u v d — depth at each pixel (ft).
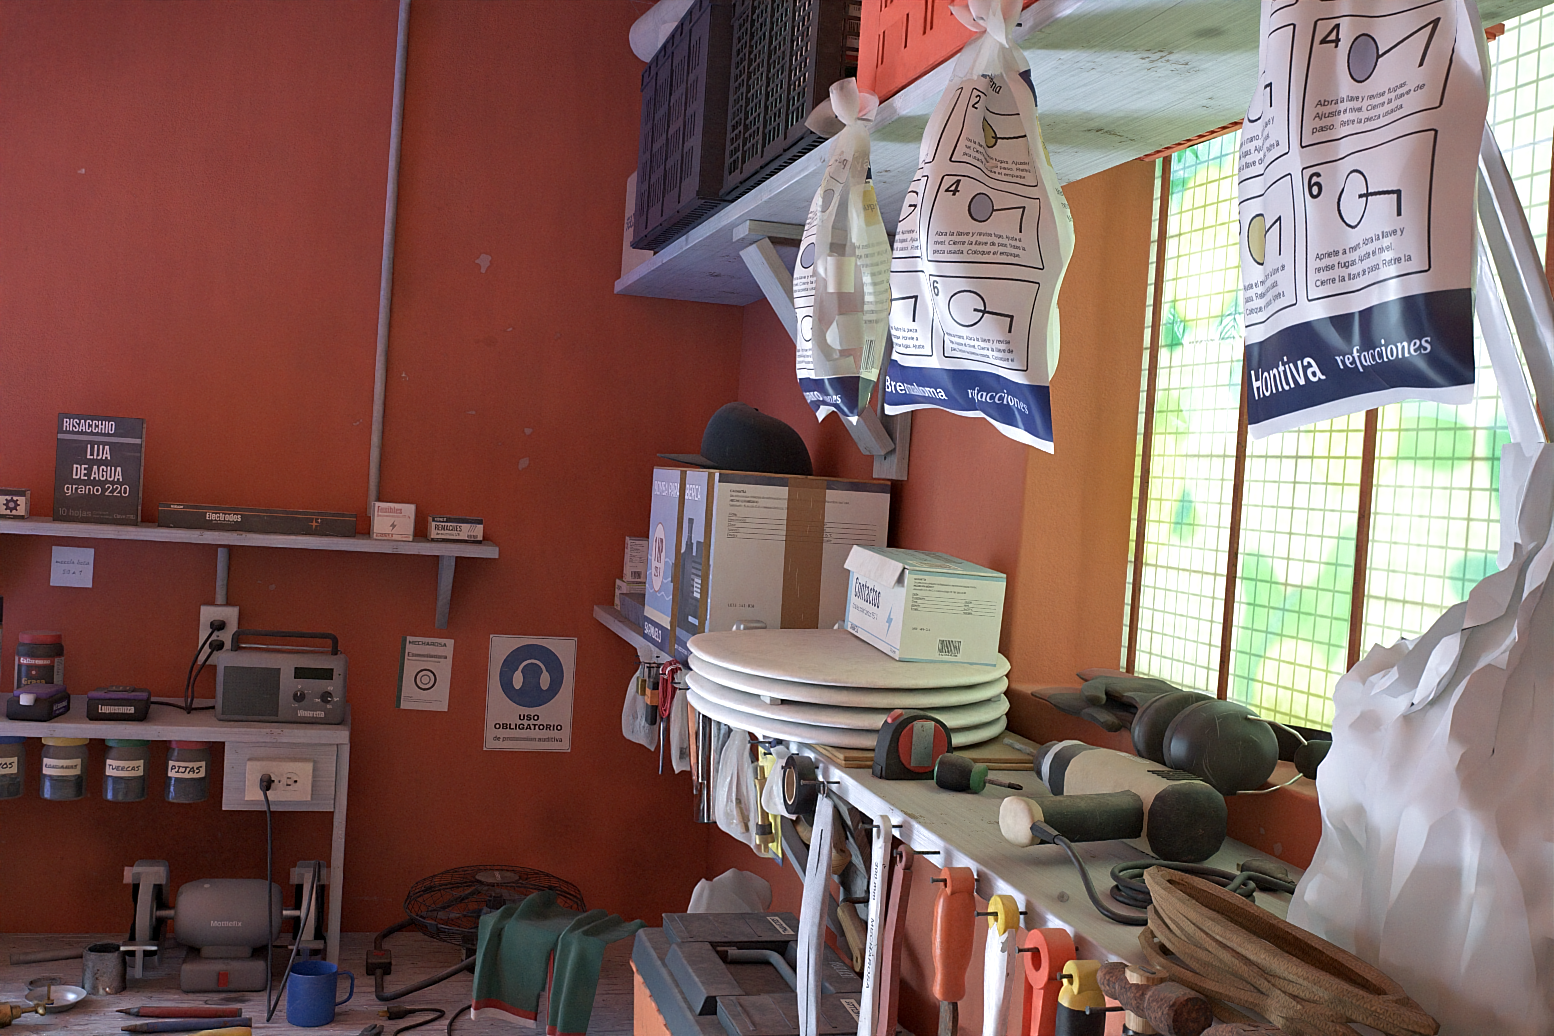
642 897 10.696
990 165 3.816
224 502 9.855
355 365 10.033
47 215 9.498
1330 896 3.148
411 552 9.532
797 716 5.321
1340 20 2.385
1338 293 2.345
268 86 9.811
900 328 3.977
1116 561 6.143
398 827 10.235
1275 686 5.188
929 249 3.801
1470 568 4.310
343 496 10.049
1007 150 3.853
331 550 10.044
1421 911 2.665
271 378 9.898
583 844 10.570
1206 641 5.614
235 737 8.927
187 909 8.823
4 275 9.448
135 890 8.972
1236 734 4.190
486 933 8.473
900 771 4.976
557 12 10.274
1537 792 2.550
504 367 10.288
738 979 6.770
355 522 9.634
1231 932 2.801
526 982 8.333
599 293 10.433
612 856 10.628
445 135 10.118
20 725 8.614
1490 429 4.258
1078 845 4.213
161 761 9.820
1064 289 6.032
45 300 9.517
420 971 9.493
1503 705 2.664
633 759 10.637
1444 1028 2.622
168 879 9.134
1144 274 6.120
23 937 9.539
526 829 10.462
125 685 9.743
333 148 9.935
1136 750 4.456
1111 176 6.064
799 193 6.327
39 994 8.462
